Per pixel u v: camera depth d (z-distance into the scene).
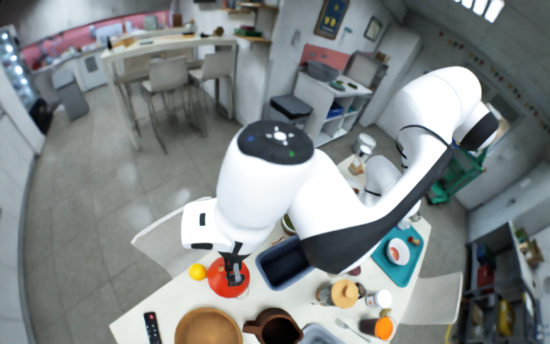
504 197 1.912
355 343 0.497
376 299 0.544
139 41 0.896
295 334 0.373
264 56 1.337
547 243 0.975
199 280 0.448
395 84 2.638
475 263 1.761
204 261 0.528
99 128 1.354
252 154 0.122
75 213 0.789
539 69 0.624
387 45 2.142
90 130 1.276
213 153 1.749
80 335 0.374
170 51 1.376
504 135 1.893
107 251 0.817
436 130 0.172
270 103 1.687
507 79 1.395
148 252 0.490
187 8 1.657
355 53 1.965
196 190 1.431
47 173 0.725
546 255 0.916
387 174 0.524
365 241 0.162
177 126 1.822
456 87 0.167
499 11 0.499
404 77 2.679
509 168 1.978
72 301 0.462
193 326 0.388
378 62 1.848
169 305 0.397
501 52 1.031
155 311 0.365
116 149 1.317
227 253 0.237
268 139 0.131
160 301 0.391
